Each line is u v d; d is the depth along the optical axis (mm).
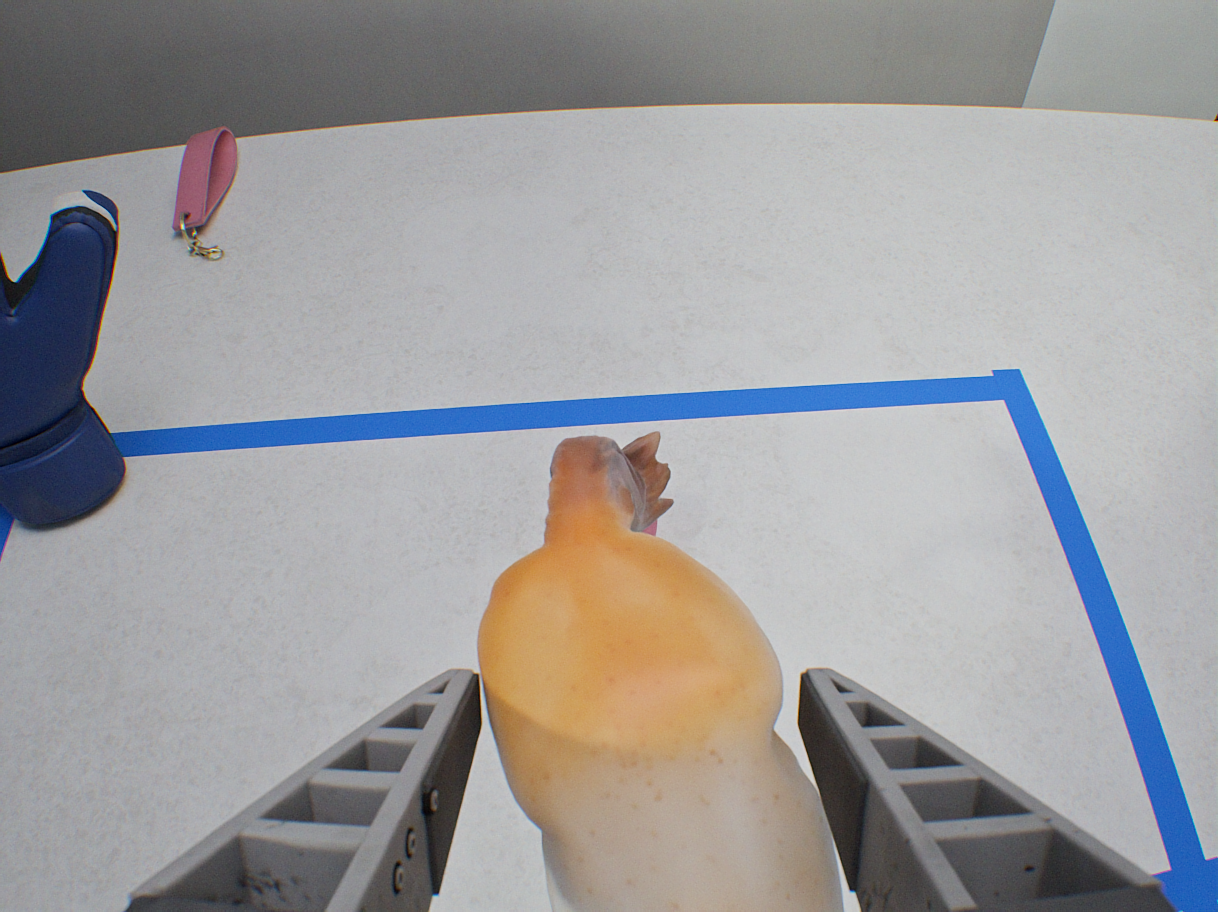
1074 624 498
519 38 913
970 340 638
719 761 133
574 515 164
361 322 642
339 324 640
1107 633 494
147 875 403
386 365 616
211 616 495
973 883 98
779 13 914
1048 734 458
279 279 671
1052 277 684
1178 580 515
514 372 612
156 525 533
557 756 133
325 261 683
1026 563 524
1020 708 467
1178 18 926
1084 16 926
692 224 711
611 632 142
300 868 96
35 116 895
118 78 879
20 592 499
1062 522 542
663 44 935
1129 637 492
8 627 484
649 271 676
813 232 708
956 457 572
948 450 576
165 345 628
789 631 497
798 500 551
